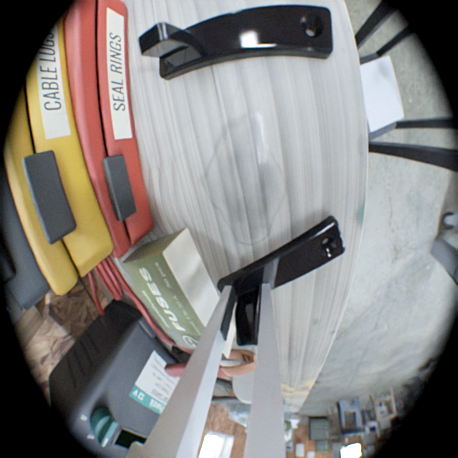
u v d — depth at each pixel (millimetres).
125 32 55
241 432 1168
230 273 107
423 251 664
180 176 89
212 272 113
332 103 50
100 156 62
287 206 76
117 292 186
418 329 892
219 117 69
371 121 413
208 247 104
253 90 60
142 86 72
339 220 69
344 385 1880
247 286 97
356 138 52
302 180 68
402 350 1108
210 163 80
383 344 1180
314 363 129
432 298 705
